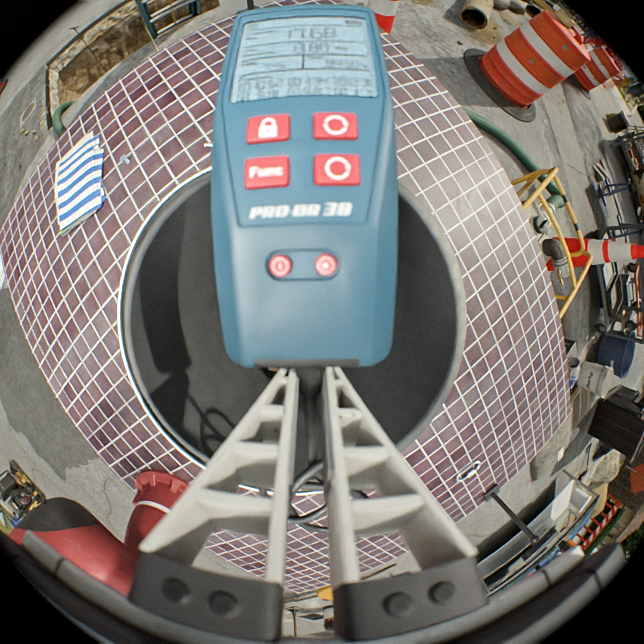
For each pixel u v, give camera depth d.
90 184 0.345
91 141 0.333
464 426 0.528
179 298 0.259
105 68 1.378
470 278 0.477
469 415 0.525
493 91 1.138
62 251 0.372
